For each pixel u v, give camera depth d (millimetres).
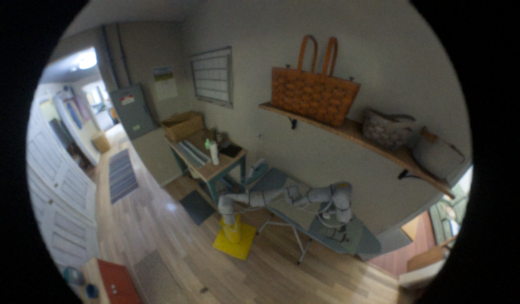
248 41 708
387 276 723
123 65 805
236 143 1437
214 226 1465
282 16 488
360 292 703
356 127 488
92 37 412
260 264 1125
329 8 332
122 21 526
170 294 767
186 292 822
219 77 1058
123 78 872
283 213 785
